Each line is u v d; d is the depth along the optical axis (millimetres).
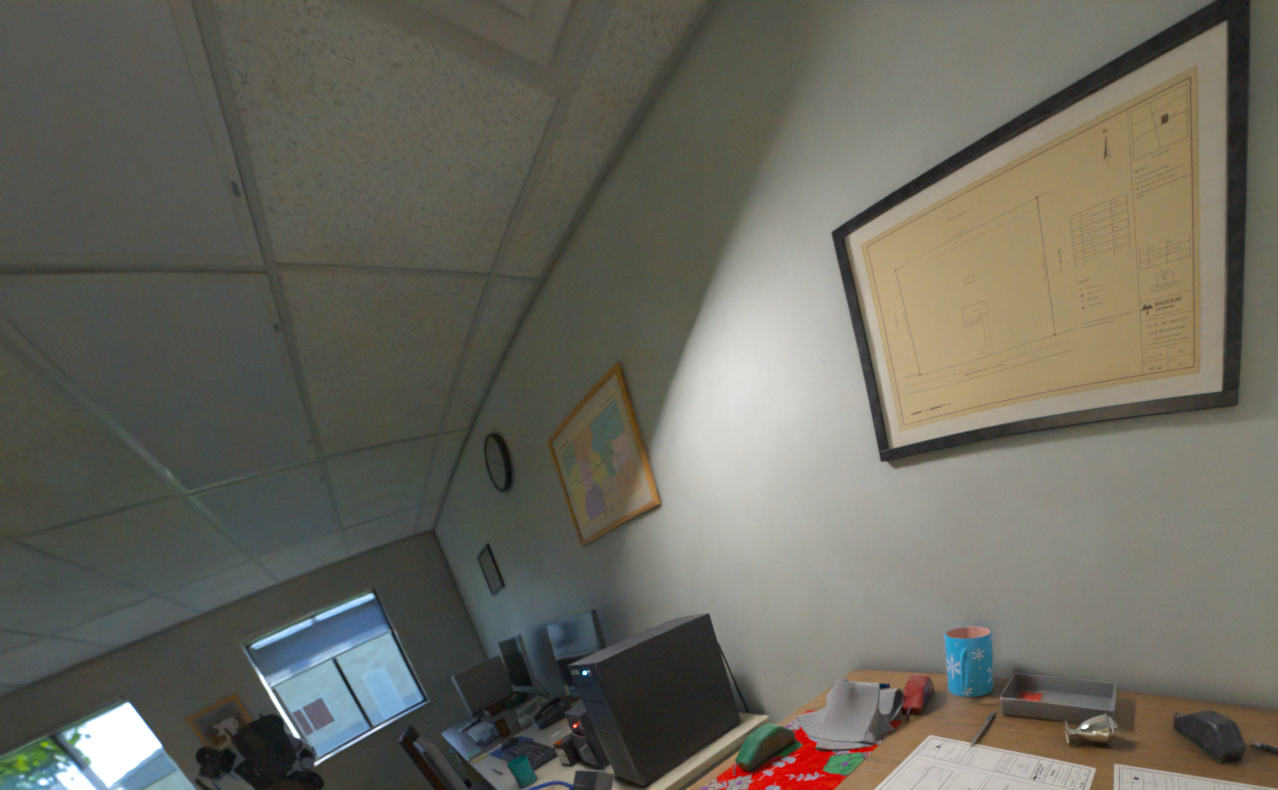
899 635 978
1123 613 630
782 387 784
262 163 315
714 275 687
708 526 1158
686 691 1208
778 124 431
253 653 2215
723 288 698
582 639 1662
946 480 710
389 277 671
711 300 731
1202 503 458
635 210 662
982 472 660
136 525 894
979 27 243
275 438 987
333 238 503
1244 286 281
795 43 334
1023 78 262
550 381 1193
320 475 1371
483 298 899
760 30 337
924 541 811
